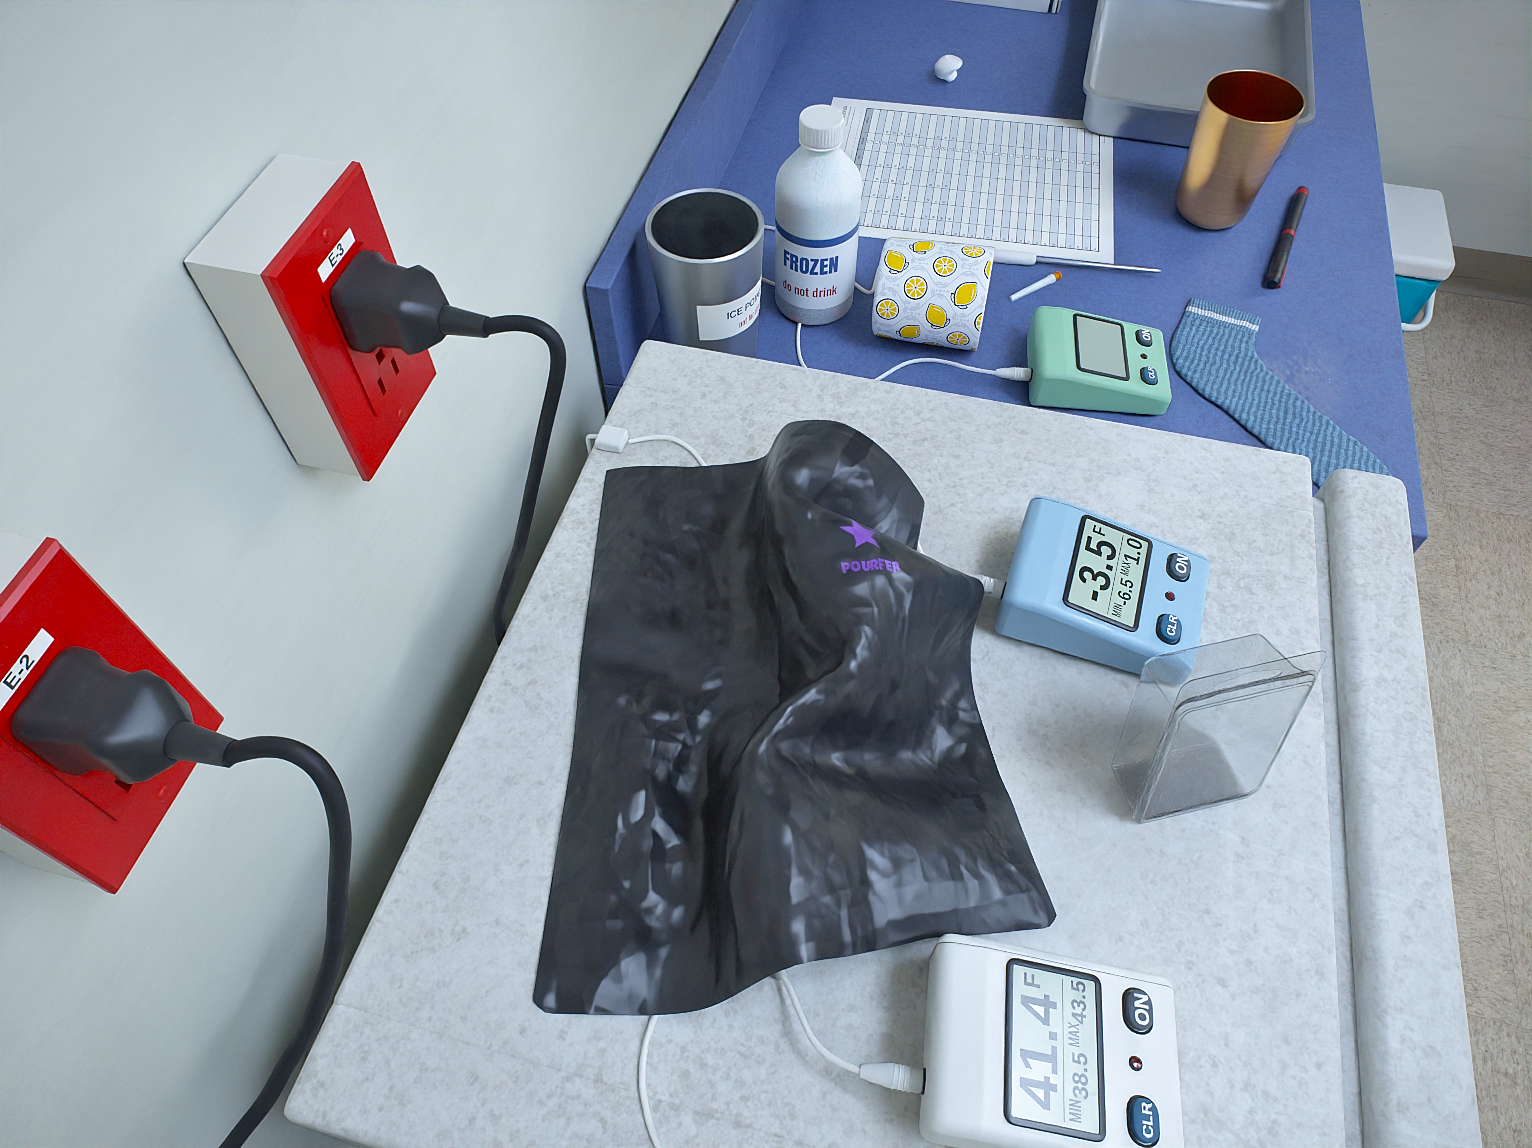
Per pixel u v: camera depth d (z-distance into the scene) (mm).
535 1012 470
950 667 553
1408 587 597
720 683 562
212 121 380
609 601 586
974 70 1092
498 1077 455
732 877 463
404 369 469
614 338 792
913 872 469
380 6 463
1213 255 916
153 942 443
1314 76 1076
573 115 687
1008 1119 408
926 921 465
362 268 408
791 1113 446
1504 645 1719
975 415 676
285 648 493
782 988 475
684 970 473
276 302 381
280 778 511
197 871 462
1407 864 505
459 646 683
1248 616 585
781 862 451
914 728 536
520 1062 459
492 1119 446
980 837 492
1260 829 514
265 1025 544
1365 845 513
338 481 507
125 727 300
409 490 577
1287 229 919
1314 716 549
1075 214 951
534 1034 465
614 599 586
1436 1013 466
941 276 793
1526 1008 1398
